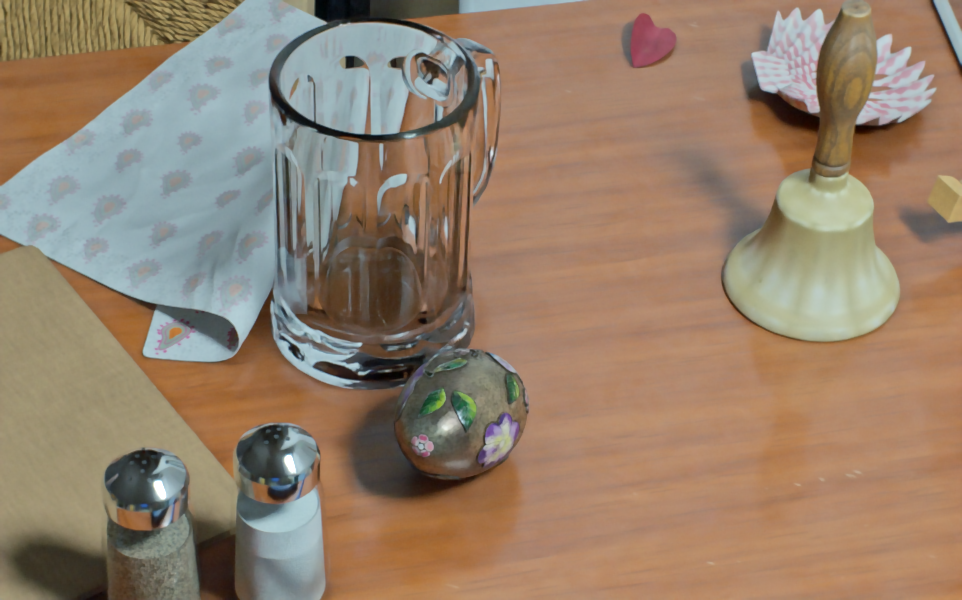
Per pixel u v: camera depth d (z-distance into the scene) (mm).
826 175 1114
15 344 1111
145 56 1288
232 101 1250
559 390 1106
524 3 1389
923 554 1038
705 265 1175
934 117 1270
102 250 1167
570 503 1053
